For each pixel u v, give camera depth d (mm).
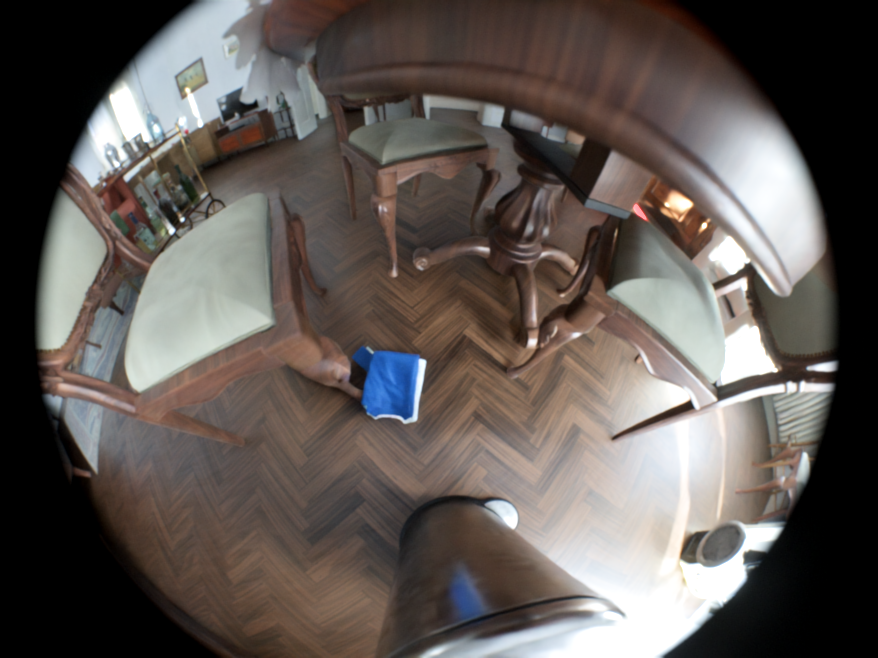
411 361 670
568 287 821
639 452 552
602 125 65
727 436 506
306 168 1500
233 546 307
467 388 677
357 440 574
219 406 552
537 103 74
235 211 322
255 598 212
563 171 388
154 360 168
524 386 687
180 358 192
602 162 265
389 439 584
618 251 381
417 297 839
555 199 1378
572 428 615
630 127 57
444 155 566
